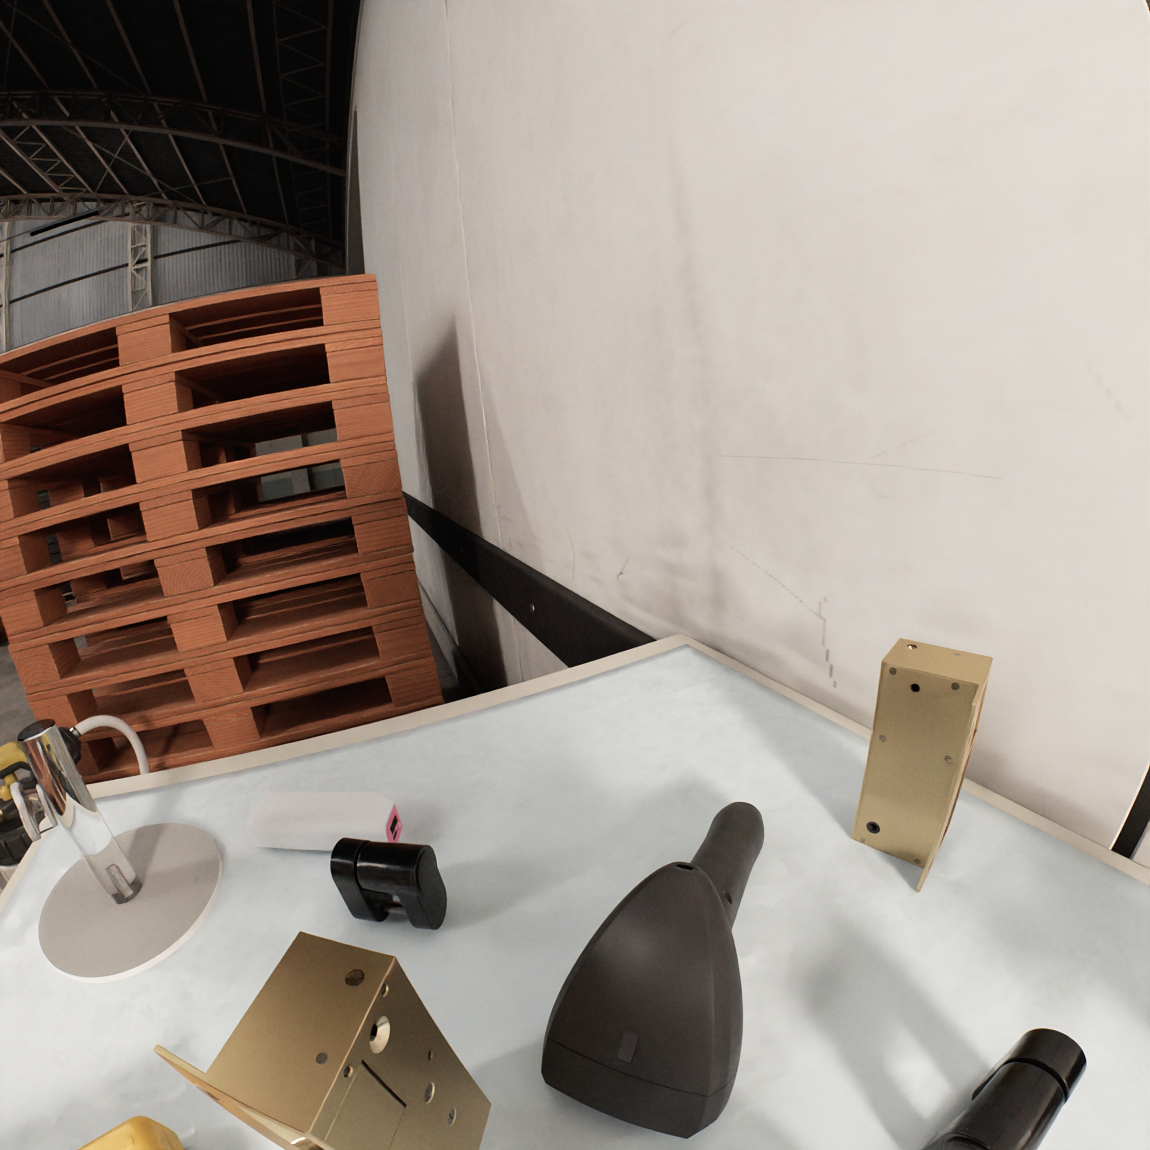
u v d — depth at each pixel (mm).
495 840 267
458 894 228
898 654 201
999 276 189
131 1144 62
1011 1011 107
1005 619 231
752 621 451
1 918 150
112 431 901
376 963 92
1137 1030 70
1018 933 138
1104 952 107
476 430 1236
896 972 146
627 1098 104
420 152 1323
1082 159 122
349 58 4389
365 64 2731
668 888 136
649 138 406
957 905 166
